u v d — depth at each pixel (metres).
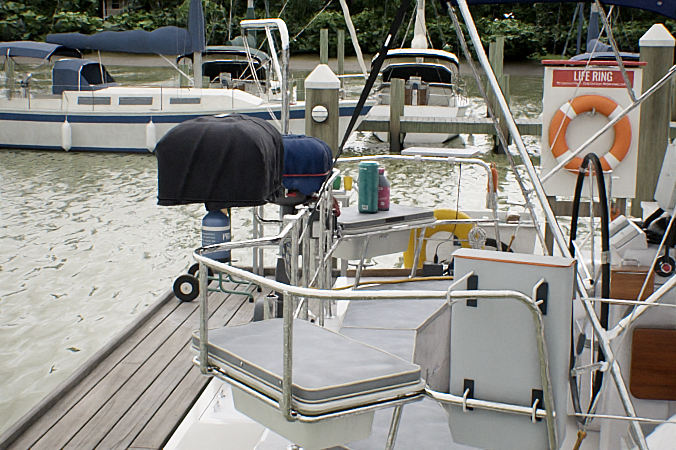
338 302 5.772
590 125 8.321
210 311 7.622
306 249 4.445
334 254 6.046
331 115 8.711
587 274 4.789
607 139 8.325
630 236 4.436
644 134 9.274
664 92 9.188
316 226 5.402
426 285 5.959
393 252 6.177
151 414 5.490
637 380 4.548
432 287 5.913
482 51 3.218
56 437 5.148
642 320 4.508
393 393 3.104
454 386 3.152
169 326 7.203
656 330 4.508
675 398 4.545
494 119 6.029
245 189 3.752
